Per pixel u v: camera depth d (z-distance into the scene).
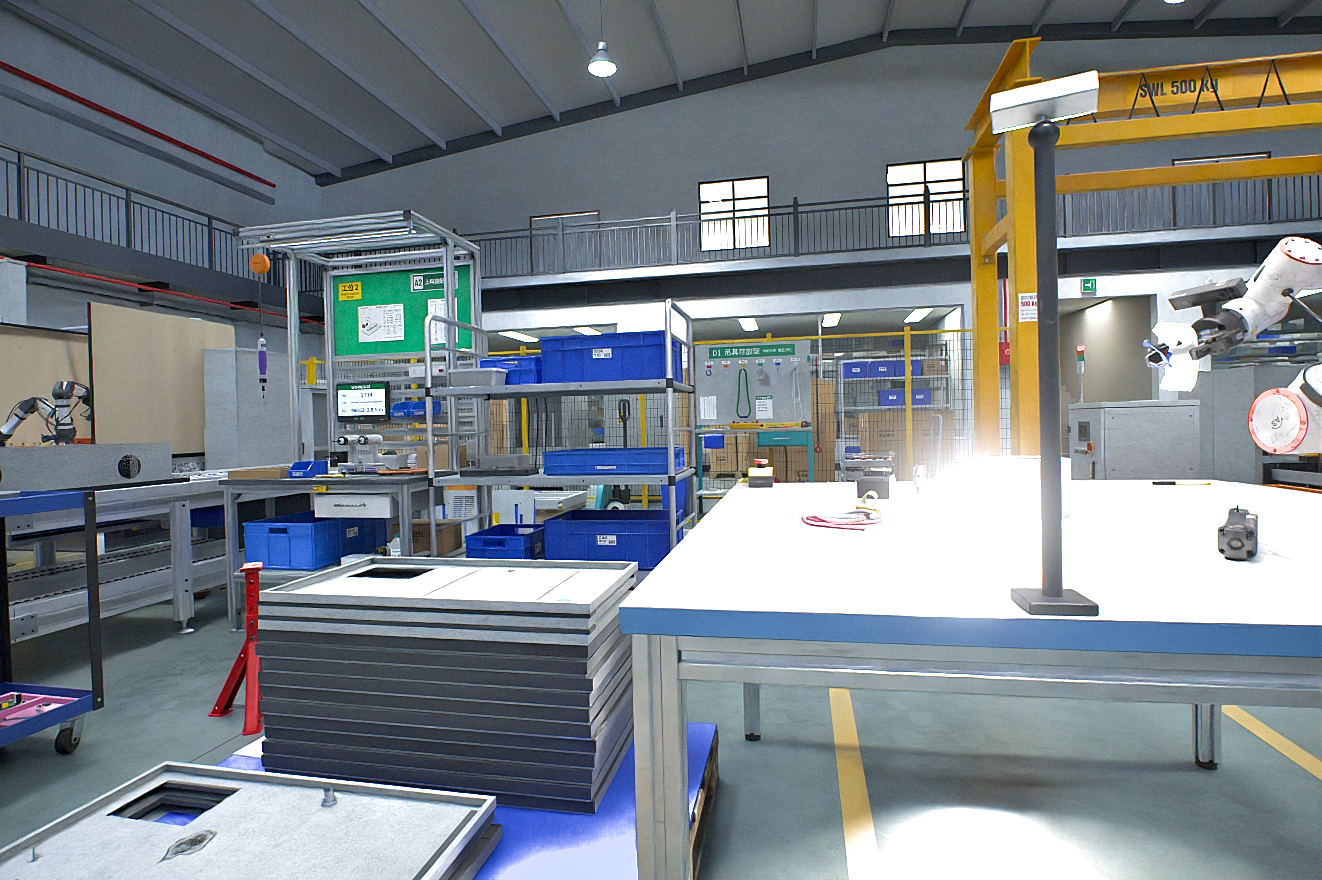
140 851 1.188
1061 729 2.038
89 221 11.448
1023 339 4.043
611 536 3.082
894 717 2.158
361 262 3.933
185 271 11.060
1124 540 0.980
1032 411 4.040
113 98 11.881
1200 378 5.655
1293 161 4.539
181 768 1.473
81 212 11.317
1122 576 0.764
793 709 2.240
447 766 1.452
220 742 2.084
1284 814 1.563
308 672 1.515
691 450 3.460
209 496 3.446
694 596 0.728
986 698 2.282
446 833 1.232
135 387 4.483
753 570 0.849
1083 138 3.986
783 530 1.154
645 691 0.703
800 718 2.171
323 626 1.507
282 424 5.255
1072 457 5.411
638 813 0.707
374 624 1.482
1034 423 4.039
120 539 4.764
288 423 5.318
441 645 1.451
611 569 1.796
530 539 3.280
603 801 1.449
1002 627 0.622
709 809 1.634
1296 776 1.724
